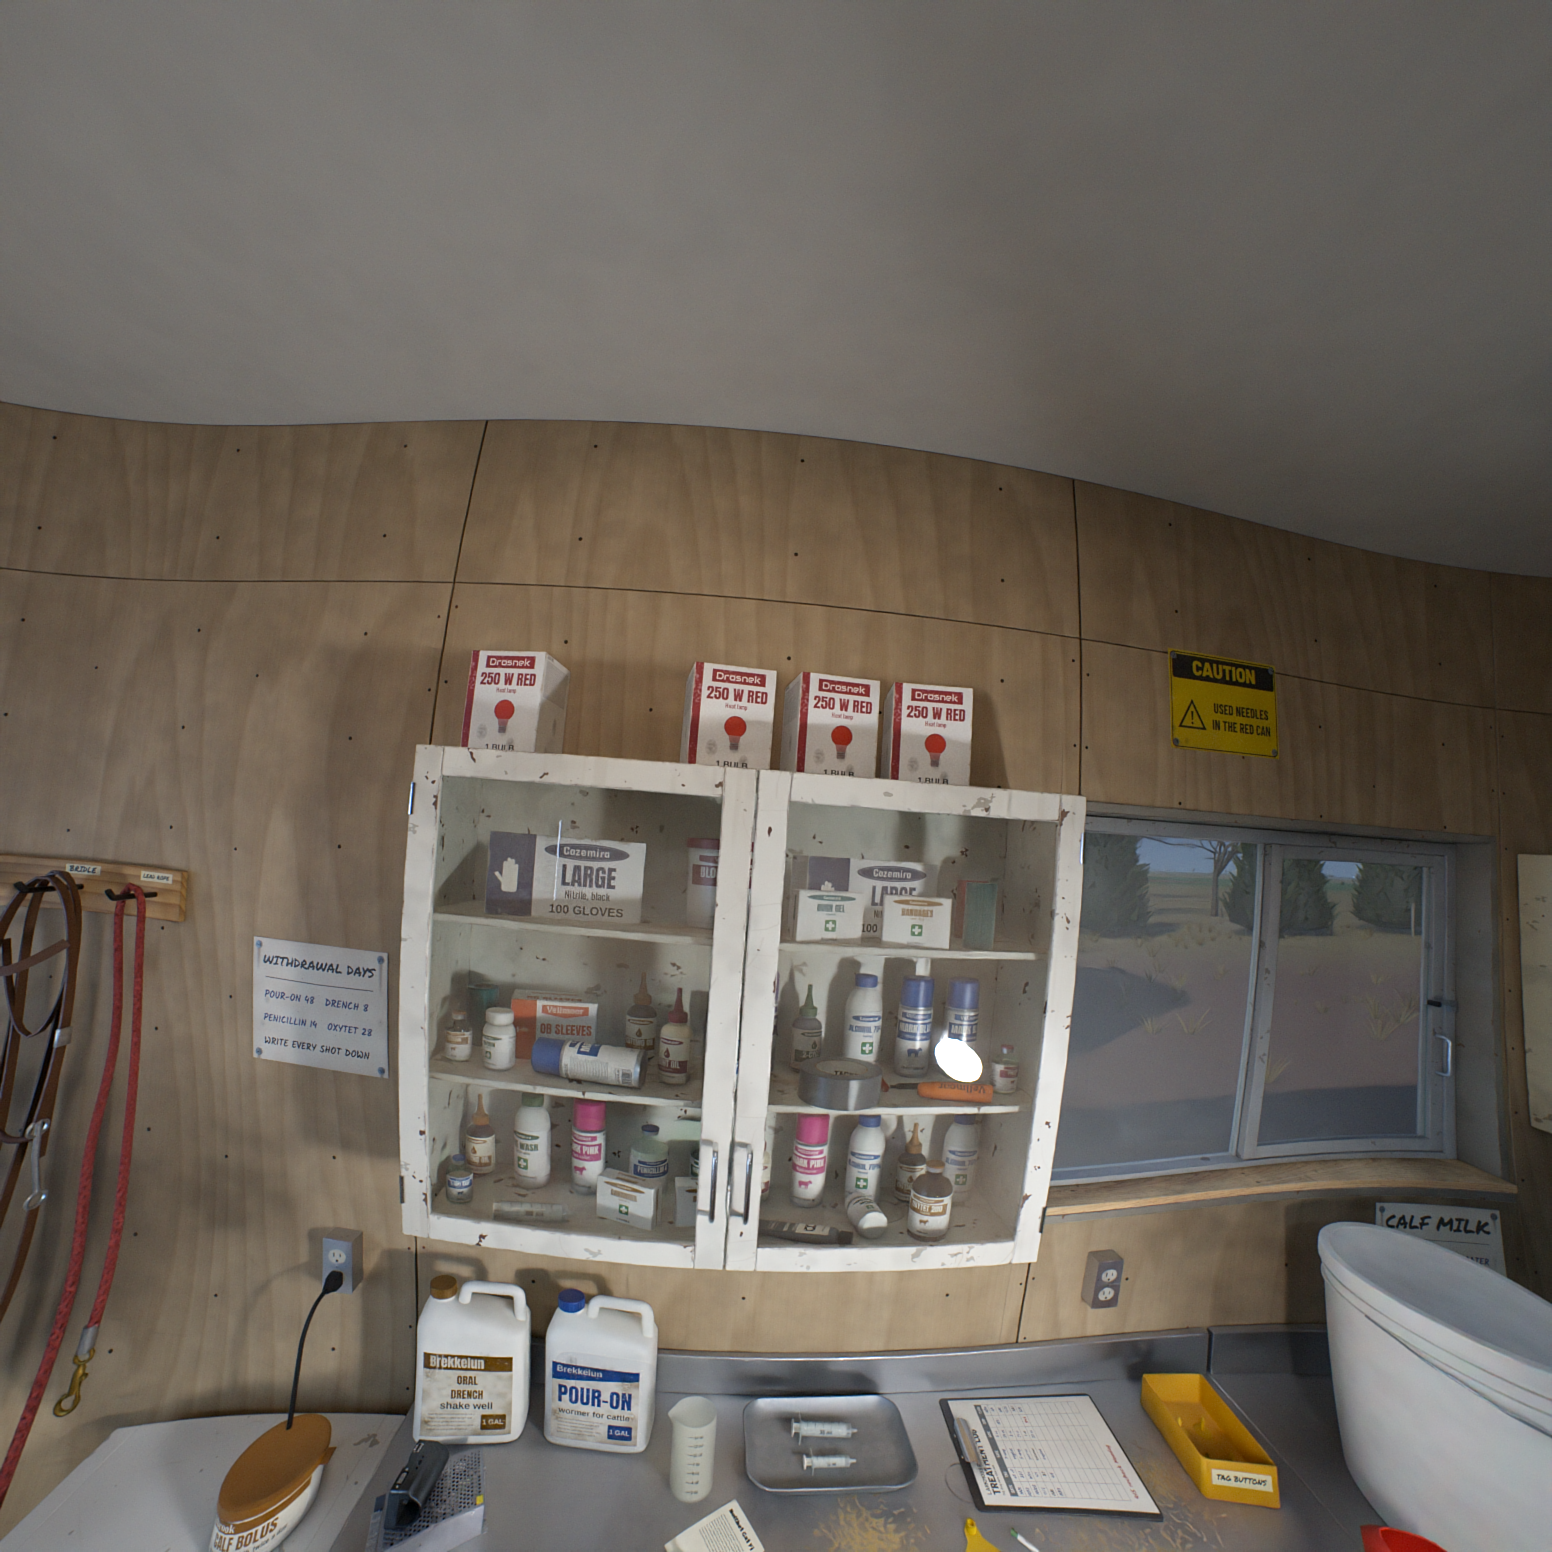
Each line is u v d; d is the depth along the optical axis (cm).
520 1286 117.0
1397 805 138.2
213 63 64.2
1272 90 59.6
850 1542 88.4
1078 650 134.2
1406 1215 130.8
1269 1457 100.7
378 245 82.5
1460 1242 131.2
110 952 115.5
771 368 112.2
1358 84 59.5
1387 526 131.4
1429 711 140.9
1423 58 58.3
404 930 93.5
